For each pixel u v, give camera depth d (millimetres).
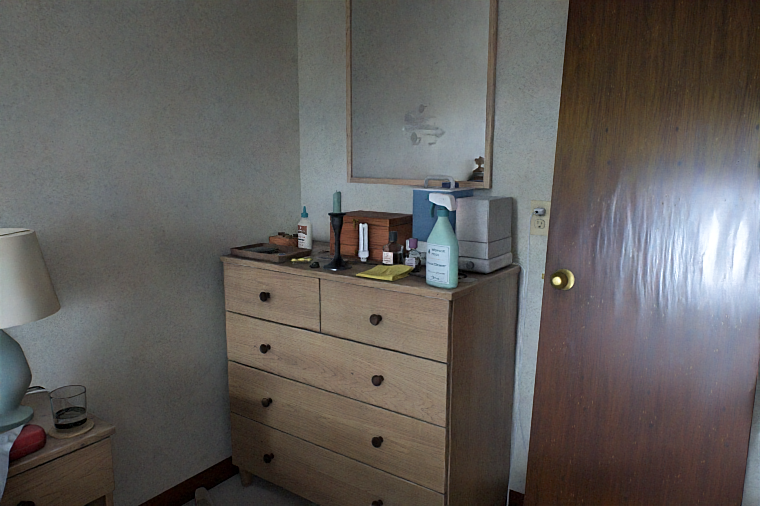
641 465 1613
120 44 1780
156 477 2048
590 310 1680
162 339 2010
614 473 1656
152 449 2023
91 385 1817
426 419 1657
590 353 1684
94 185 1759
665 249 1560
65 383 1749
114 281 1844
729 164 1469
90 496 1404
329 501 1938
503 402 1950
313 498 1982
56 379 1725
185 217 2036
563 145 1710
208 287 2149
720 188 1482
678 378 1552
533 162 1883
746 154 1447
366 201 2300
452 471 1679
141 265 1915
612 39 1621
